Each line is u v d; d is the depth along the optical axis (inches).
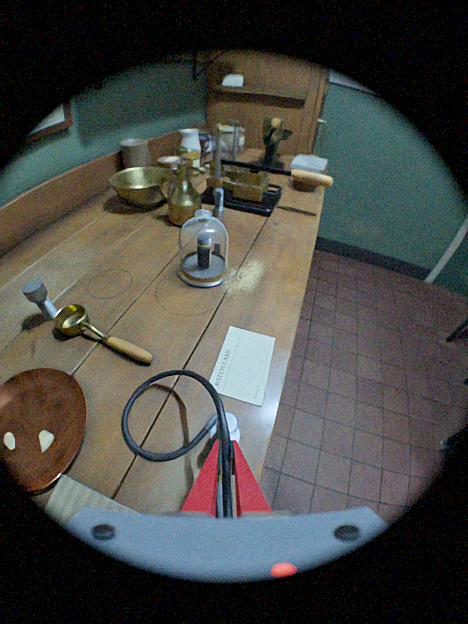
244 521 2.14
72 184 22.11
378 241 72.63
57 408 10.04
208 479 4.12
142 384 10.77
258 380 11.63
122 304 14.67
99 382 11.20
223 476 6.22
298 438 41.52
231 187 23.49
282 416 44.12
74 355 12.07
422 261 70.91
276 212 24.31
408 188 58.51
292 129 39.94
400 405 45.93
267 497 35.08
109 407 10.43
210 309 14.76
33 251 18.21
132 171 24.47
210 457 5.31
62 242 19.15
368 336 57.95
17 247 18.61
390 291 70.29
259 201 23.47
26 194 17.93
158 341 12.98
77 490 7.71
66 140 20.23
